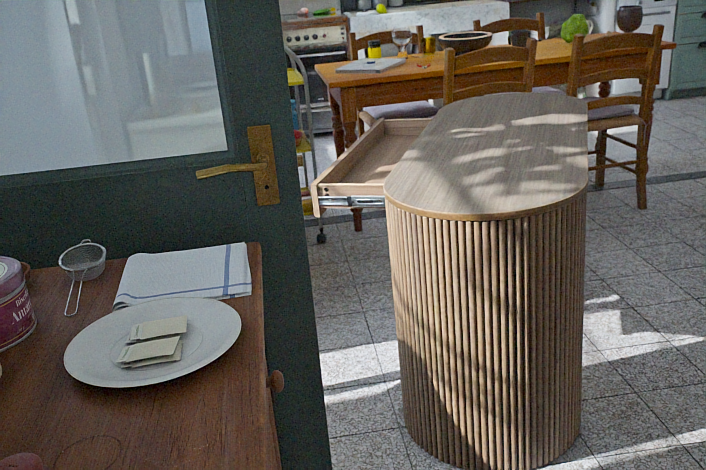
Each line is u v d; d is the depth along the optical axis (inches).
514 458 74.89
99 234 50.59
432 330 71.98
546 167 75.08
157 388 32.71
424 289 70.78
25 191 48.70
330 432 84.48
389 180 76.20
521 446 74.41
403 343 77.55
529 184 70.61
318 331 106.77
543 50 142.36
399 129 106.80
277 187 51.11
